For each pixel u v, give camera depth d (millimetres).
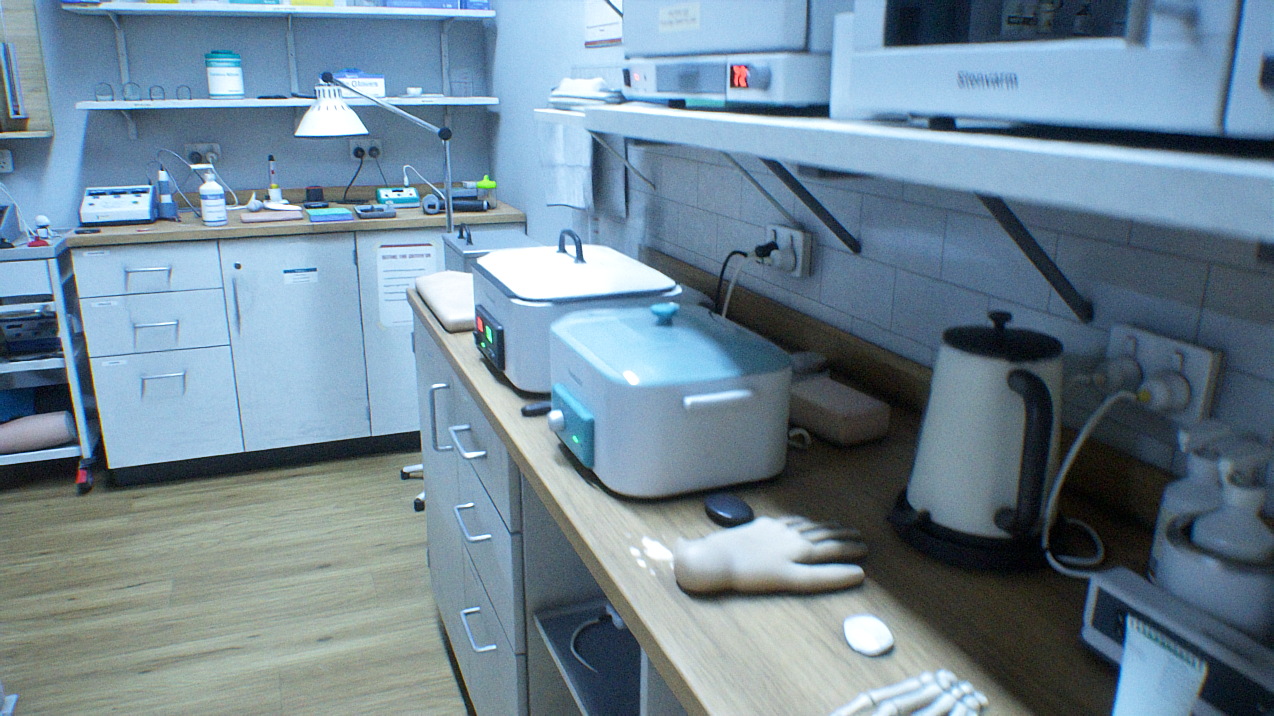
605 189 2387
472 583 1738
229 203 3470
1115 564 917
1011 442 885
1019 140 610
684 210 2053
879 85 734
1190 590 709
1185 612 697
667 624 813
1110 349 986
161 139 3345
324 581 2574
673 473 1038
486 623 1642
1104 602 742
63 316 2936
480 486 1552
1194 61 480
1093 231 1029
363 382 3292
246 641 2289
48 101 3161
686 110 1149
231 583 2554
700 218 1981
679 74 1117
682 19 1092
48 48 3130
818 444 1222
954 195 1237
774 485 1097
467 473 1659
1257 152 544
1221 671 647
